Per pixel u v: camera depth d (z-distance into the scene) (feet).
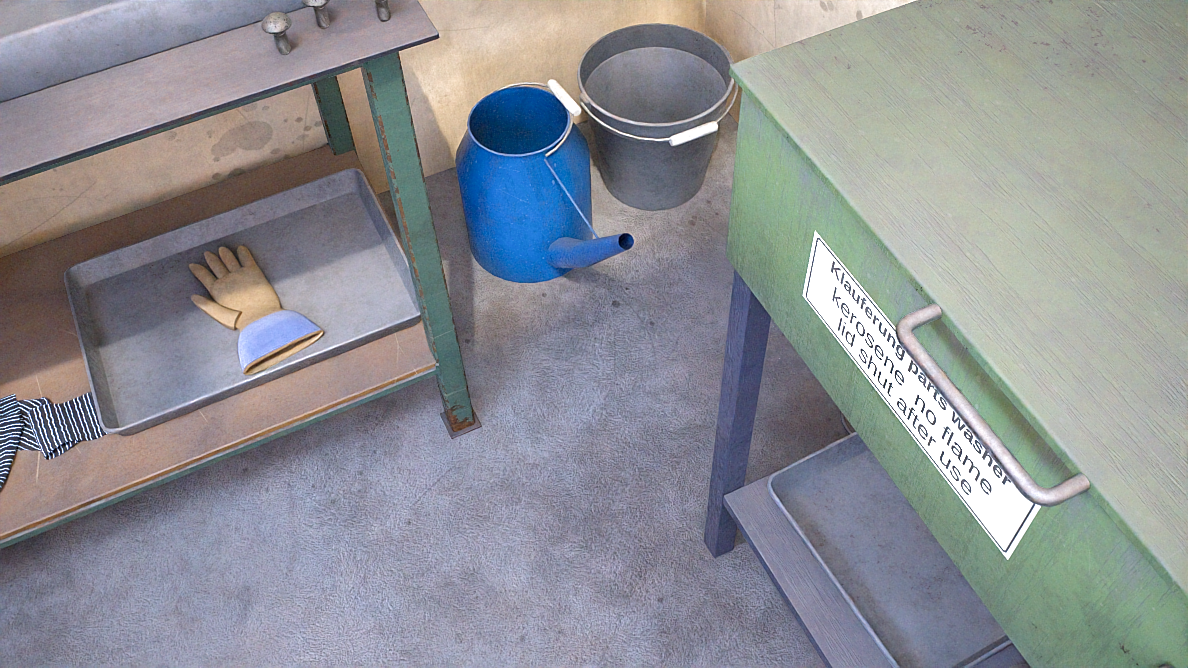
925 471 3.081
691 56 6.814
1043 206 2.825
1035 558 2.721
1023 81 3.116
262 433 5.265
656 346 6.312
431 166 7.131
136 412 5.318
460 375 5.622
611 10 6.858
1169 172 2.889
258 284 5.703
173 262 5.893
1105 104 3.052
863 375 3.212
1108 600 2.501
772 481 4.887
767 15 6.502
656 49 6.862
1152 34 3.231
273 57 3.851
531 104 6.429
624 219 6.908
